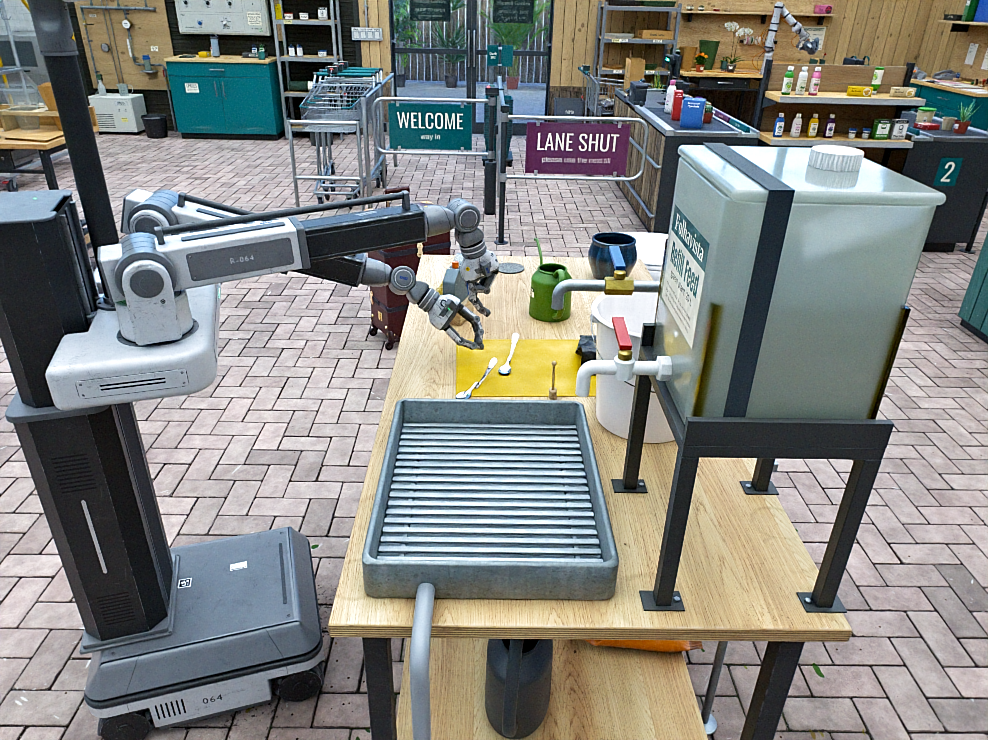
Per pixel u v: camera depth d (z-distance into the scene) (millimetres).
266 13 8538
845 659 2087
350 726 1863
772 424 958
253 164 7638
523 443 1466
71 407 1296
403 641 2112
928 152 5082
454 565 1087
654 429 1501
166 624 1792
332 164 7214
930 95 7706
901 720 1915
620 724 1663
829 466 2945
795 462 2963
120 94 8928
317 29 8724
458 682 1754
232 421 3148
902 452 3048
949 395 3495
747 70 8792
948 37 8331
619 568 1190
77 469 1523
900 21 8730
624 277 1290
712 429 961
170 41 8754
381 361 3682
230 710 1845
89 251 5078
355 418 3193
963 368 3756
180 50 8823
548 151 5134
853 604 2275
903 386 3567
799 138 4976
